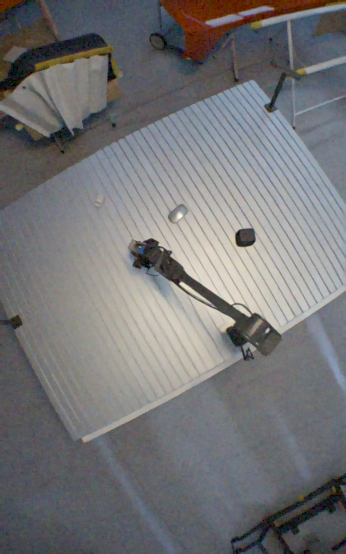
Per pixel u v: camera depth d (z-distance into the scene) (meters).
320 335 2.328
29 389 2.297
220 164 1.618
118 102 2.591
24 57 1.543
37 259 1.554
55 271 1.545
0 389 2.297
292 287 1.524
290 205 1.575
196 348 1.493
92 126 2.563
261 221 1.565
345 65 2.647
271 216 1.568
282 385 2.286
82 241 1.574
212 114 1.646
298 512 2.144
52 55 1.558
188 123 1.638
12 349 2.337
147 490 2.192
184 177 1.598
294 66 2.637
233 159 1.608
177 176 1.599
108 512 2.166
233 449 2.229
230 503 2.169
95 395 1.469
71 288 1.534
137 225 1.569
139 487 2.195
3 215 1.586
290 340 2.327
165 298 1.536
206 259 1.545
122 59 2.657
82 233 1.567
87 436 1.446
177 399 2.283
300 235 1.555
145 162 1.611
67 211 1.595
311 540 2.097
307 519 2.038
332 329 2.332
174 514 2.162
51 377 1.481
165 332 1.504
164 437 2.247
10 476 2.202
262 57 2.650
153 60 2.650
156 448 2.237
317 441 2.223
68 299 1.527
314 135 2.536
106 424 1.451
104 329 1.508
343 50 2.675
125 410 1.459
